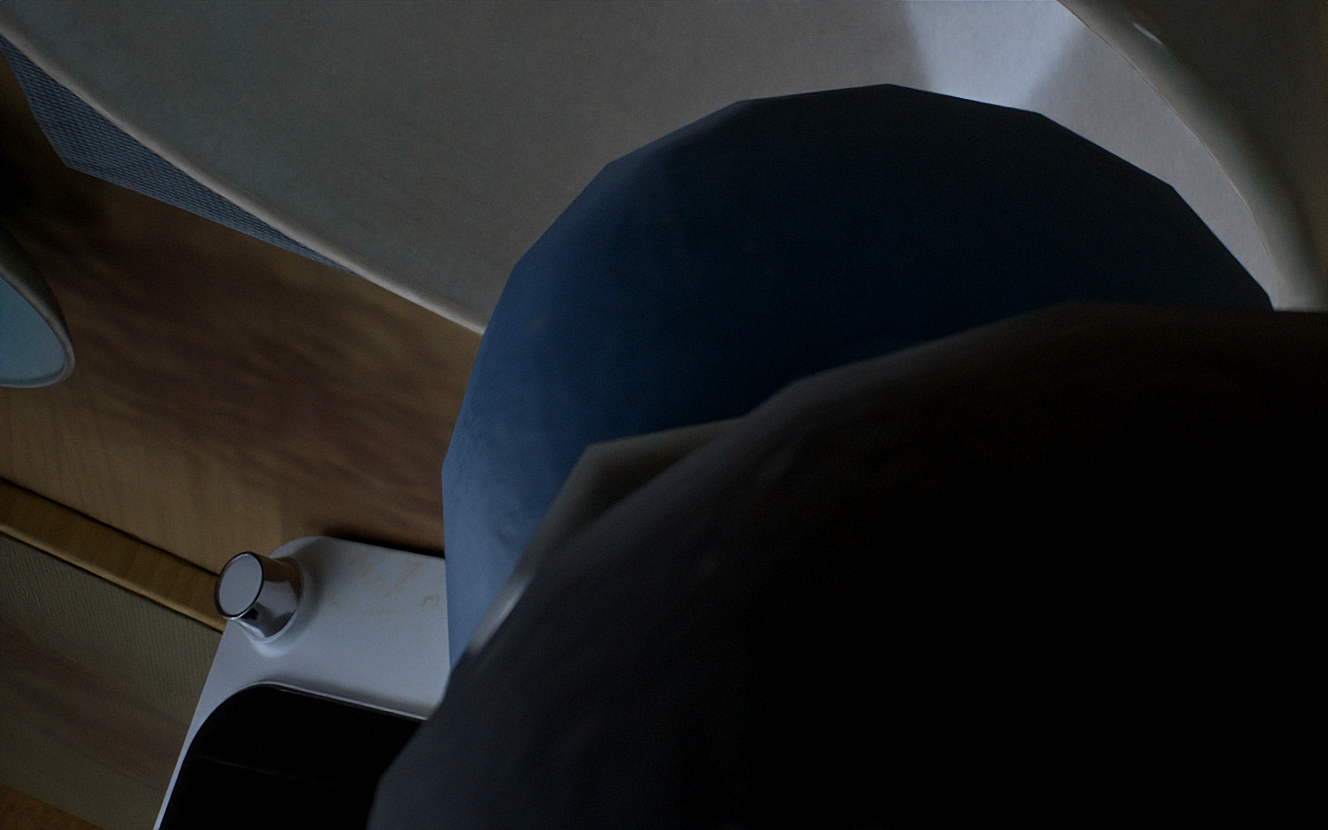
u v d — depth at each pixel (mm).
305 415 612
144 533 779
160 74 301
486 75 311
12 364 584
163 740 981
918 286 58
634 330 59
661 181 61
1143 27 203
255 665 687
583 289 60
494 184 312
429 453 604
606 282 60
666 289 59
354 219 311
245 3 303
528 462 59
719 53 308
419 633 659
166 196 514
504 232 313
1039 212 59
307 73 307
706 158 61
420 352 547
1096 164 61
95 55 296
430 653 654
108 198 540
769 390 57
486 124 312
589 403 58
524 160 312
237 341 588
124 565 785
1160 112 275
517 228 313
